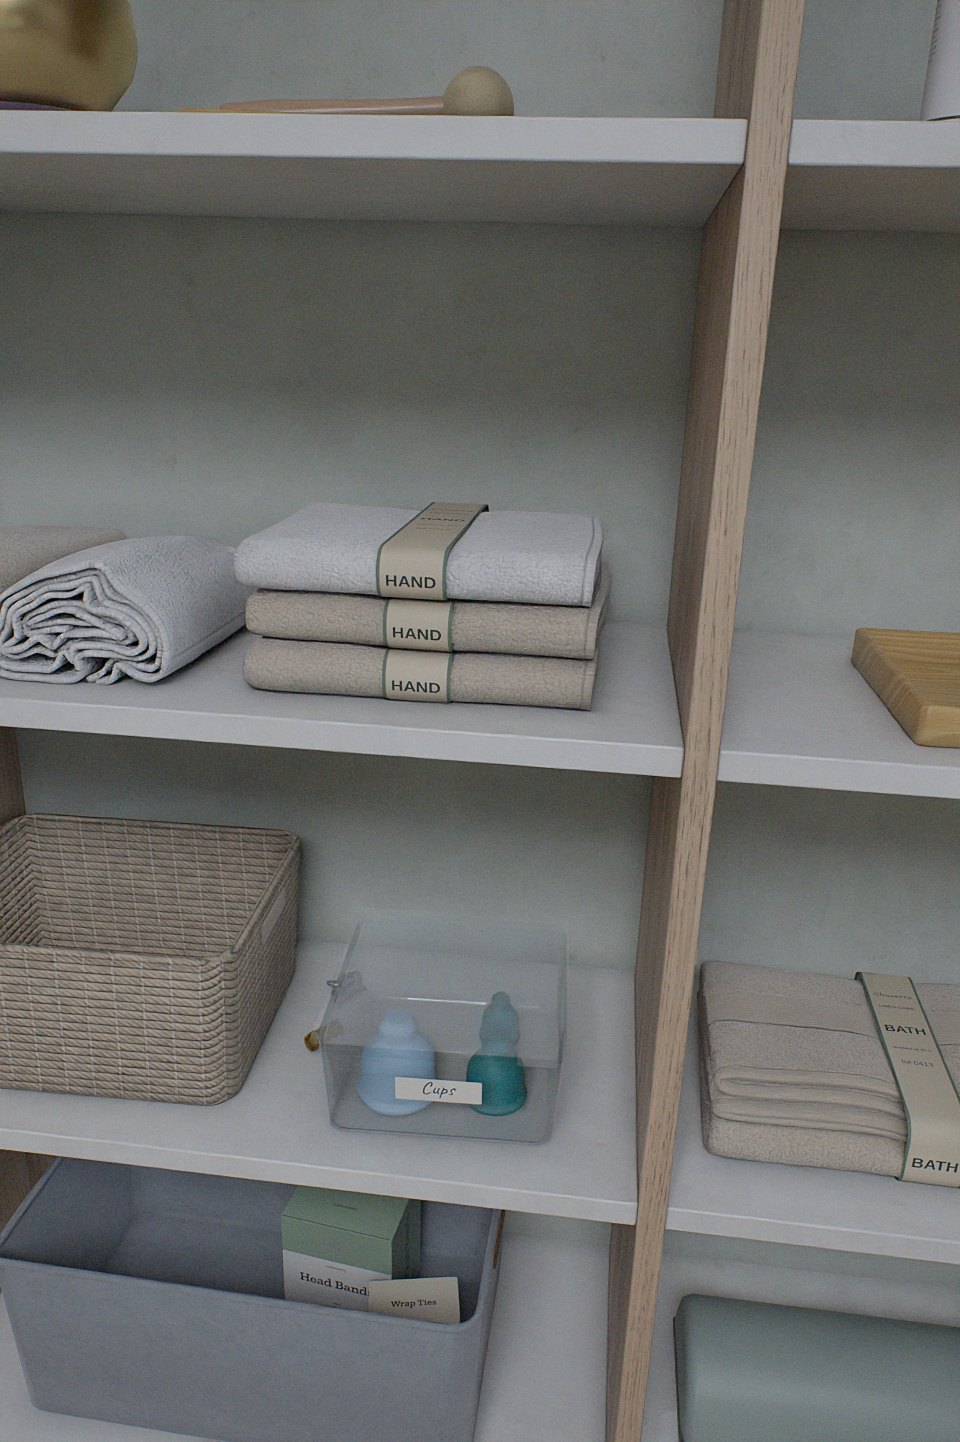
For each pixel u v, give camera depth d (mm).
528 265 882
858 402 886
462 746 691
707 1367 1004
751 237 566
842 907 1046
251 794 1084
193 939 1088
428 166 599
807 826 1021
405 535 745
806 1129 827
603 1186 817
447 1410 932
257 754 1068
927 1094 838
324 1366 932
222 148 586
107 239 916
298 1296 1093
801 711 748
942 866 1018
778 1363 1005
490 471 943
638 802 1034
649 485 930
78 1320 956
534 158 569
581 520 828
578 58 827
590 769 685
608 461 928
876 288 856
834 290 860
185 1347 949
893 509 912
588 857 1061
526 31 825
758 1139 826
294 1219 1058
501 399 921
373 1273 1056
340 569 703
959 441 887
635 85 828
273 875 959
